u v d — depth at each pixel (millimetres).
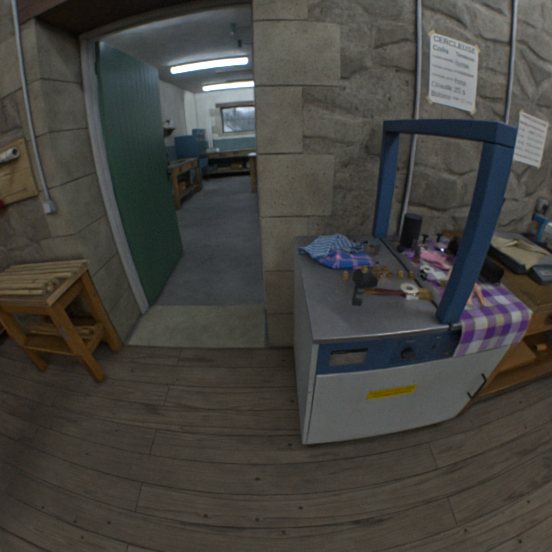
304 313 827
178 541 676
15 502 590
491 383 1081
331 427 934
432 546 603
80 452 947
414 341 665
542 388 1144
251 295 2269
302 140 1047
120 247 1700
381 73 873
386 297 762
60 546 511
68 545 528
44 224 1164
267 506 854
